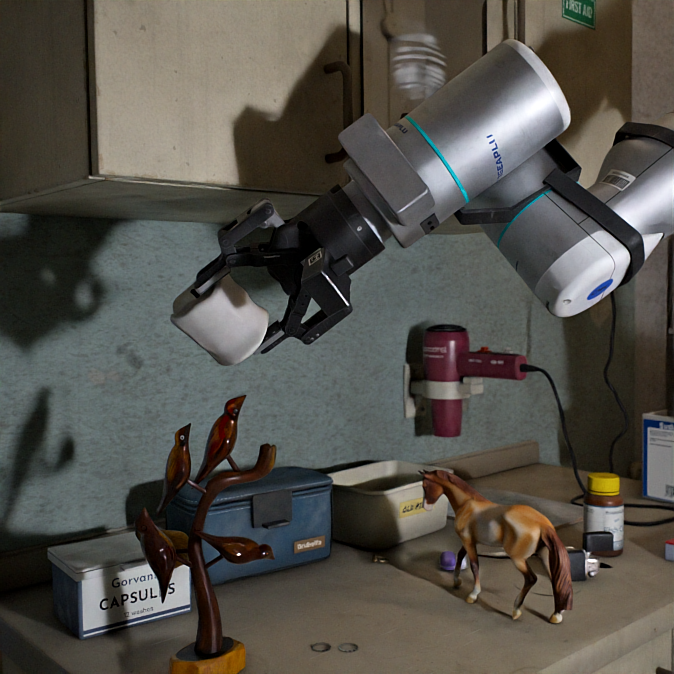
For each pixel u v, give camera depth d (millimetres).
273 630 932
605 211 767
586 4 1226
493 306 1706
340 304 709
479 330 1679
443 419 1473
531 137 734
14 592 1062
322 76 904
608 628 925
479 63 741
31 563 1080
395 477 1401
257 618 967
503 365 1377
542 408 1827
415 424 1566
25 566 1075
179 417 1235
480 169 736
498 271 1713
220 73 820
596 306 1954
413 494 1246
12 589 1066
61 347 1114
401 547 1225
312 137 898
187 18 794
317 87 900
